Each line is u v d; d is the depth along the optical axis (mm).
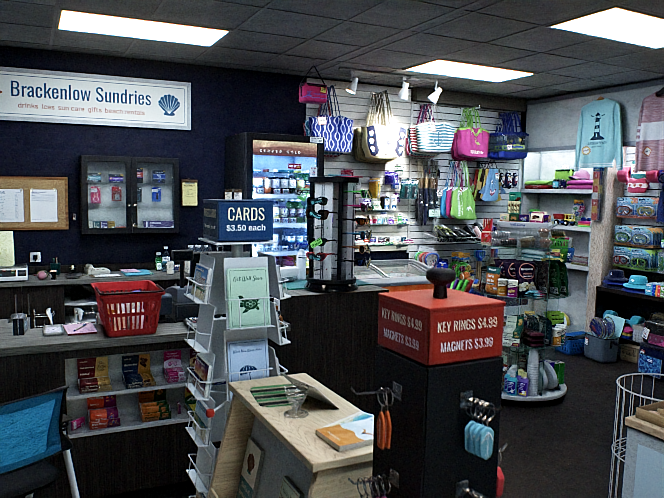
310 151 5658
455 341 915
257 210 1854
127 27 4428
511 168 7579
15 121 5126
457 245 7321
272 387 1618
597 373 5728
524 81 6332
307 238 3531
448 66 5628
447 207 6990
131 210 5424
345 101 6470
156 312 3102
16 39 4848
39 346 2855
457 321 912
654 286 5954
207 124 5862
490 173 7073
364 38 4695
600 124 6419
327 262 3577
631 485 2235
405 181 6734
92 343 2961
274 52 5241
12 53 5063
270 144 5478
